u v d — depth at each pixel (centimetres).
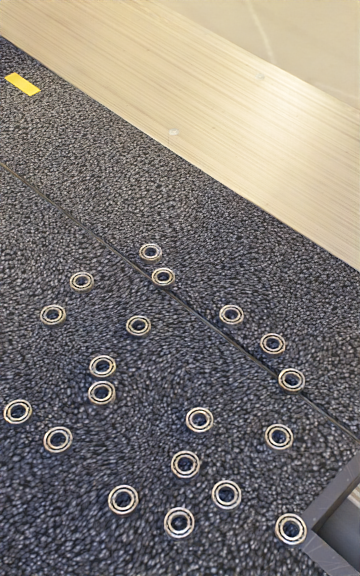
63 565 33.8
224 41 61.7
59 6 64.7
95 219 48.1
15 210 48.5
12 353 41.2
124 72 58.7
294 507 35.5
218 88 57.5
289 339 41.9
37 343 41.6
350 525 39.1
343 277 45.0
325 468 36.8
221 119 55.0
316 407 39.6
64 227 47.6
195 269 45.3
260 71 59.0
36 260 45.7
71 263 45.6
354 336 42.1
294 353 41.3
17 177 51.5
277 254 46.2
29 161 51.7
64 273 45.0
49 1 65.2
